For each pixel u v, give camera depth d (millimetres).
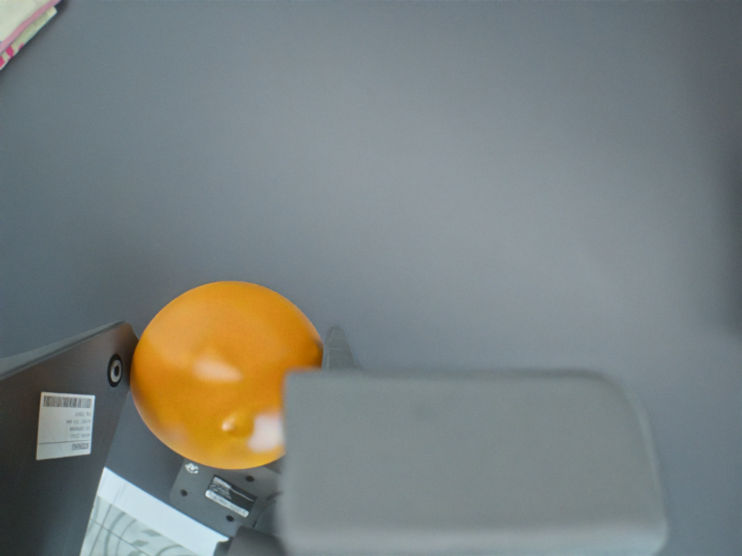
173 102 387
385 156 383
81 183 396
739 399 387
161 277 400
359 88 380
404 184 385
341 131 383
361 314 395
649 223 378
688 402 389
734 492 394
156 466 415
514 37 371
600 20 366
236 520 405
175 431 126
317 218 390
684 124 369
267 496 401
